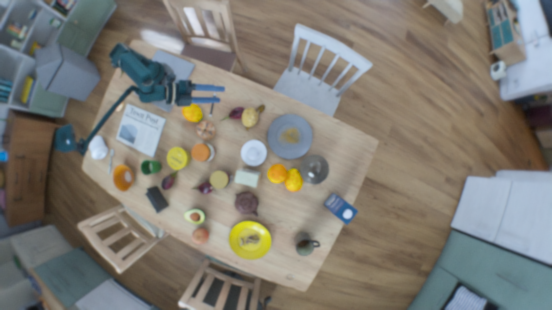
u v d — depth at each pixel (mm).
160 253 1597
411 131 1688
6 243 664
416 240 1649
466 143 1701
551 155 1489
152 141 888
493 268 856
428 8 1762
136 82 459
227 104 910
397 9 1744
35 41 841
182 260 1600
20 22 597
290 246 890
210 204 891
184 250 1605
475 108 1723
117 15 1681
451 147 1694
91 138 585
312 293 1612
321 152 910
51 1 759
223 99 910
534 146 1755
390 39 1722
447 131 1699
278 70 1683
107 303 1122
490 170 1700
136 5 1689
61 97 1463
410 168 1674
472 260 1142
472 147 1702
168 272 1590
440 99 1710
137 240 1036
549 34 686
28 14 641
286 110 914
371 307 1612
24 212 1031
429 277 1607
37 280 655
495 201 1143
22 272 704
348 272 1626
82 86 1461
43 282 694
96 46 1661
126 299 1343
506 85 1623
